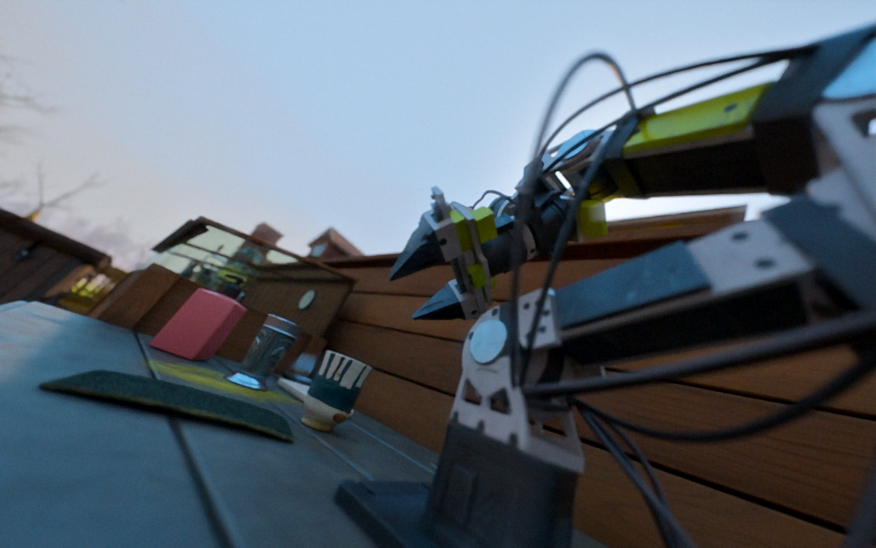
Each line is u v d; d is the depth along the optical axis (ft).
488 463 0.547
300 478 0.663
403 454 1.349
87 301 13.602
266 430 0.839
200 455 0.590
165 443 0.583
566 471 0.543
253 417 0.884
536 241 0.972
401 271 0.869
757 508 1.149
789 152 0.519
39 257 8.219
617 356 0.648
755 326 0.484
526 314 0.693
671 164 0.713
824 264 0.352
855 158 0.376
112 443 0.510
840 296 0.398
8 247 7.816
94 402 0.642
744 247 0.436
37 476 0.371
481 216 0.815
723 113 0.579
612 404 1.613
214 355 2.233
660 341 0.569
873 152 0.365
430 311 1.028
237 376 1.474
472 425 0.634
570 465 0.594
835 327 0.313
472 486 0.536
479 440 0.579
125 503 0.383
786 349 0.337
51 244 8.305
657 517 0.544
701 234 1.837
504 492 0.506
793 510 1.105
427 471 1.191
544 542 0.457
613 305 0.536
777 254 0.401
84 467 0.421
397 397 2.477
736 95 0.578
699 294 0.449
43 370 0.707
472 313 1.098
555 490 0.497
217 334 1.746
